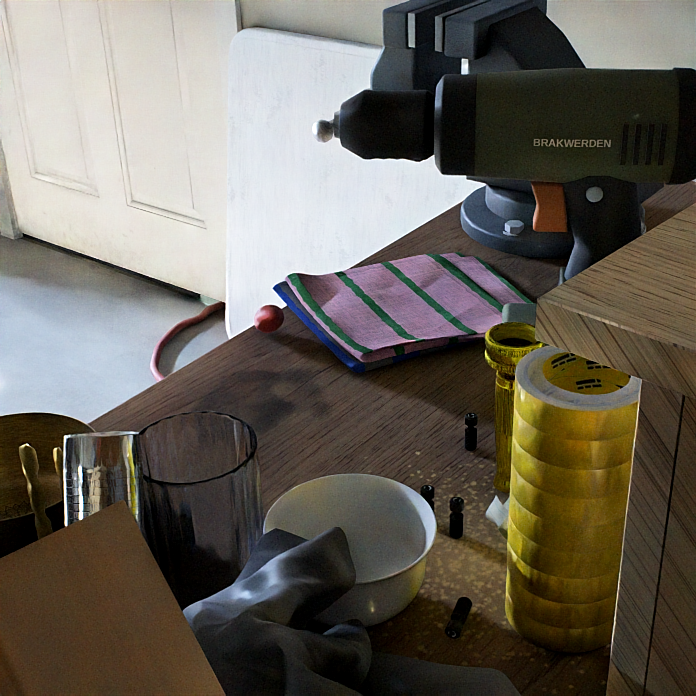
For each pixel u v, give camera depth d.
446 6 0.992
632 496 0.455
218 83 2.540
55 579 0.258
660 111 0.619
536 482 0.515
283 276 2.488
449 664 0.552
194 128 2.662
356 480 0.608
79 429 0.682
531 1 0.988
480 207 1.021
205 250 2.816
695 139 0.619
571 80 0.630
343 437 0.732
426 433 0.732
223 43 2.454
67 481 0.489
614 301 0.415
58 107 2.947
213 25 2.474
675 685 0.480
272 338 0.854
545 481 0.510
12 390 2.550
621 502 0.515
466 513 0.657
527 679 0.542
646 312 0.406
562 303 0.415
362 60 2.192
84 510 0.483
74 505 0.485
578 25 1.937
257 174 2.449
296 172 2.378
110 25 2.702
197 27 2.507
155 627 0.264
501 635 0.568
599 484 0.504
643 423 0.436
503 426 0.649
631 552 0.468
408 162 2.193
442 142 0.640
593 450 0.494
